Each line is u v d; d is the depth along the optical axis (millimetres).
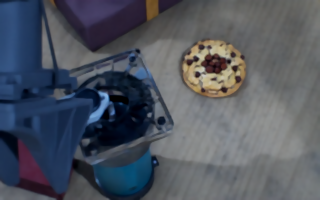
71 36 741
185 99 692
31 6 368
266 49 726
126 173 541
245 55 722
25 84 353
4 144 433
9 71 362
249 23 747
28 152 604
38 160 391
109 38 725
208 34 739
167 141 664
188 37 737
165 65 716
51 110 365
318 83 700
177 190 634
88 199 631
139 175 565
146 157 547
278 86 699
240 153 655
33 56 374
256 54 722
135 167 538
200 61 698
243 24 746
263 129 670
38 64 380
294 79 703
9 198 633
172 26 746
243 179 640
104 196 632
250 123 674
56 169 413
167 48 729
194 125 674
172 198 630
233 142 662
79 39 738
